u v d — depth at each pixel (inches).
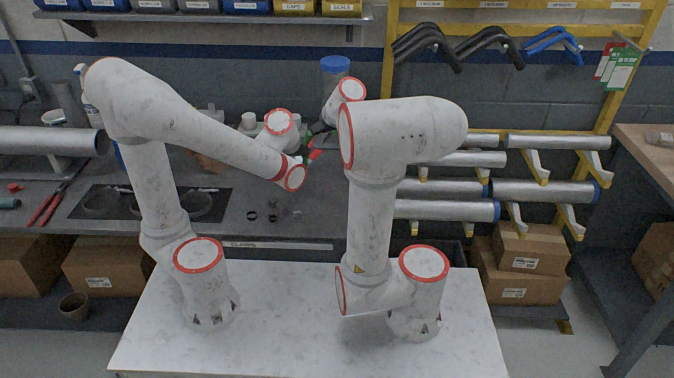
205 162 64.11
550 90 72.10
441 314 43.40
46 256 80.53
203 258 40.06
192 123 32.19
